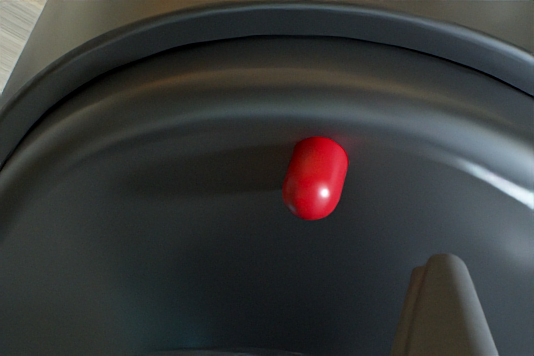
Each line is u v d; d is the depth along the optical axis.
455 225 0.104
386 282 0.110
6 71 0.245
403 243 0.106
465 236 0.104
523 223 0.102
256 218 0.108
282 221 0.108
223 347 0.095
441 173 0.101
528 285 0.106
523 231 0.103
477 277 0.107
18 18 0.237
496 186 0.100
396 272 0.109
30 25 0.239
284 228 0.108
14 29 0.239
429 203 0.103
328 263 0.110
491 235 0.104
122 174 0.109
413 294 0.070
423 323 0.064
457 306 0.064
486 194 0.101
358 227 0.106
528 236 0.103
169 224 0.111
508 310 0.109
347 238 0.107
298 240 0.109
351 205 0.105
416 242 0.106
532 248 0.104
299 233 0.108
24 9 0.236
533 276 0.105
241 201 0.107
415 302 0.068
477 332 0.061
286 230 0.108
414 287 0.071
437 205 0.103
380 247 0.107
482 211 0.102
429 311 0.065
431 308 0.065
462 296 0.066
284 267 0.111
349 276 0.110
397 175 0.102
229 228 0.110
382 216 0.105
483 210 0.102
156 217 0.111
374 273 0.109
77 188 0.111
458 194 0.102
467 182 0.101
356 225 0.106
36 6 0.237
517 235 0.103
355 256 0.109
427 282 0.069
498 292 0.108
